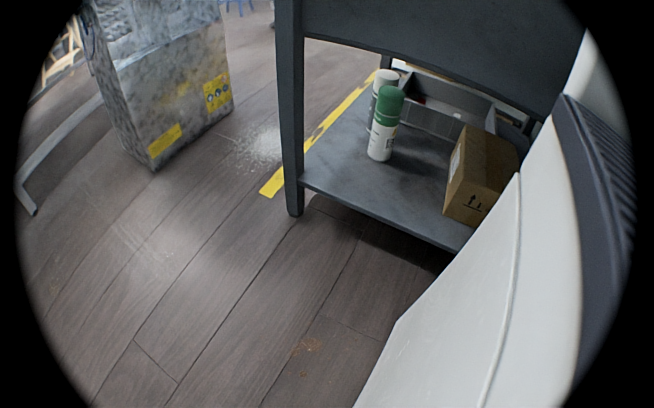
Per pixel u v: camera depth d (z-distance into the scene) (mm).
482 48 308
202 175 914
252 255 741
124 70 601
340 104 1210
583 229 80
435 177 732
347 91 1290
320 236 789
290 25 405
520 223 197
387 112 634
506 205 237
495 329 151
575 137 105
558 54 239
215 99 1027
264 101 1208
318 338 612
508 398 88
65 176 892
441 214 655
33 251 633
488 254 238
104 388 432
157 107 790
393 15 341
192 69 846
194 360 546
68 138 1076
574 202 96
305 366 567
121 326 562
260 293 675
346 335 619
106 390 431
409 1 313
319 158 753
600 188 74
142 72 666
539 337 94
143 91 706
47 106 1411
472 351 167
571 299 82
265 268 720
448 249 604
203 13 845
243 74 1389
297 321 636
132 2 625
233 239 768
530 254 147
